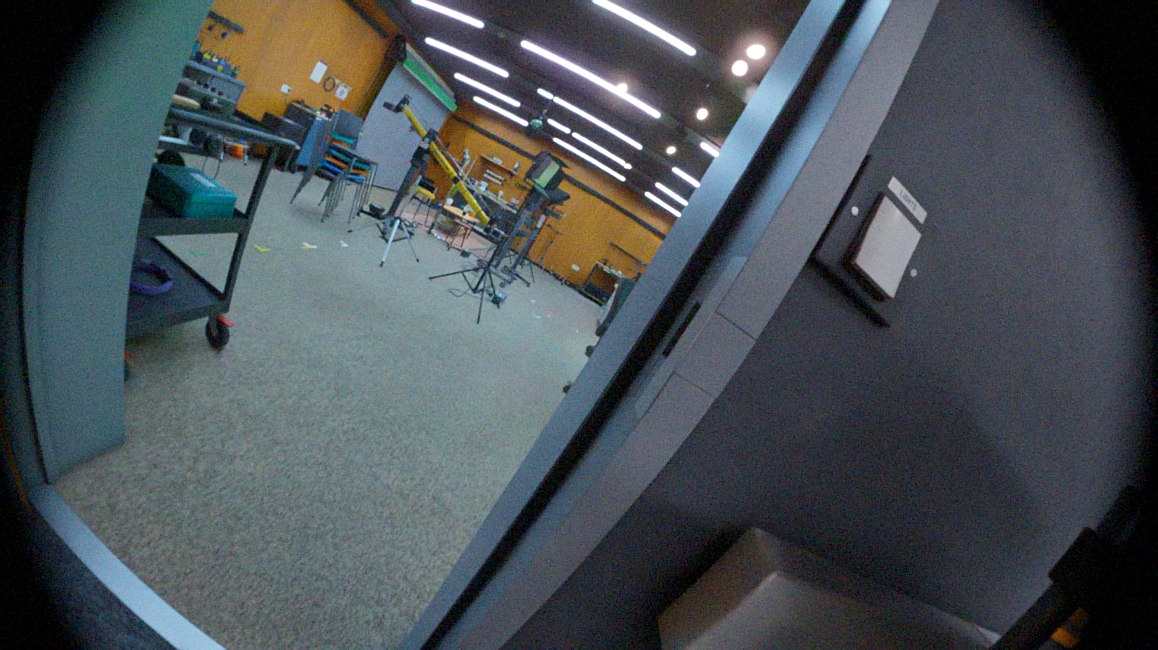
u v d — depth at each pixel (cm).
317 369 153.1
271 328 154.0
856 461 25.8
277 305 172.0
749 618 21.8
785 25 136.0
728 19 182.9
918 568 29.3
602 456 27.0
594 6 238.6
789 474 26.1
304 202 348.9
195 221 85.2
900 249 20.1
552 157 322.3
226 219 97.7
